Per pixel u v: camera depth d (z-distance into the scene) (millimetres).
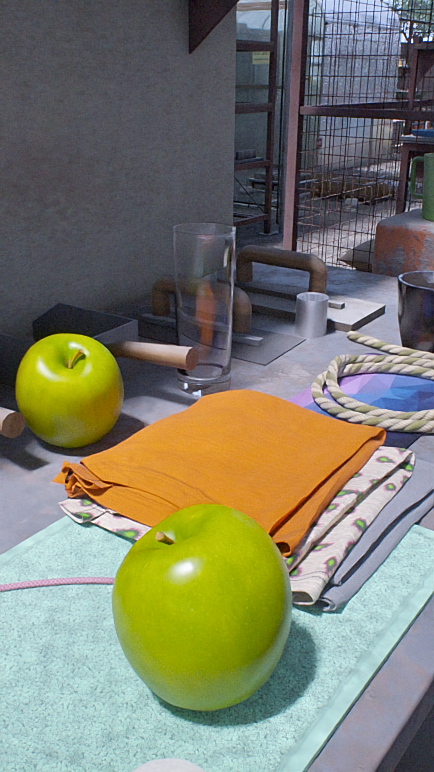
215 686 339
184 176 1141
